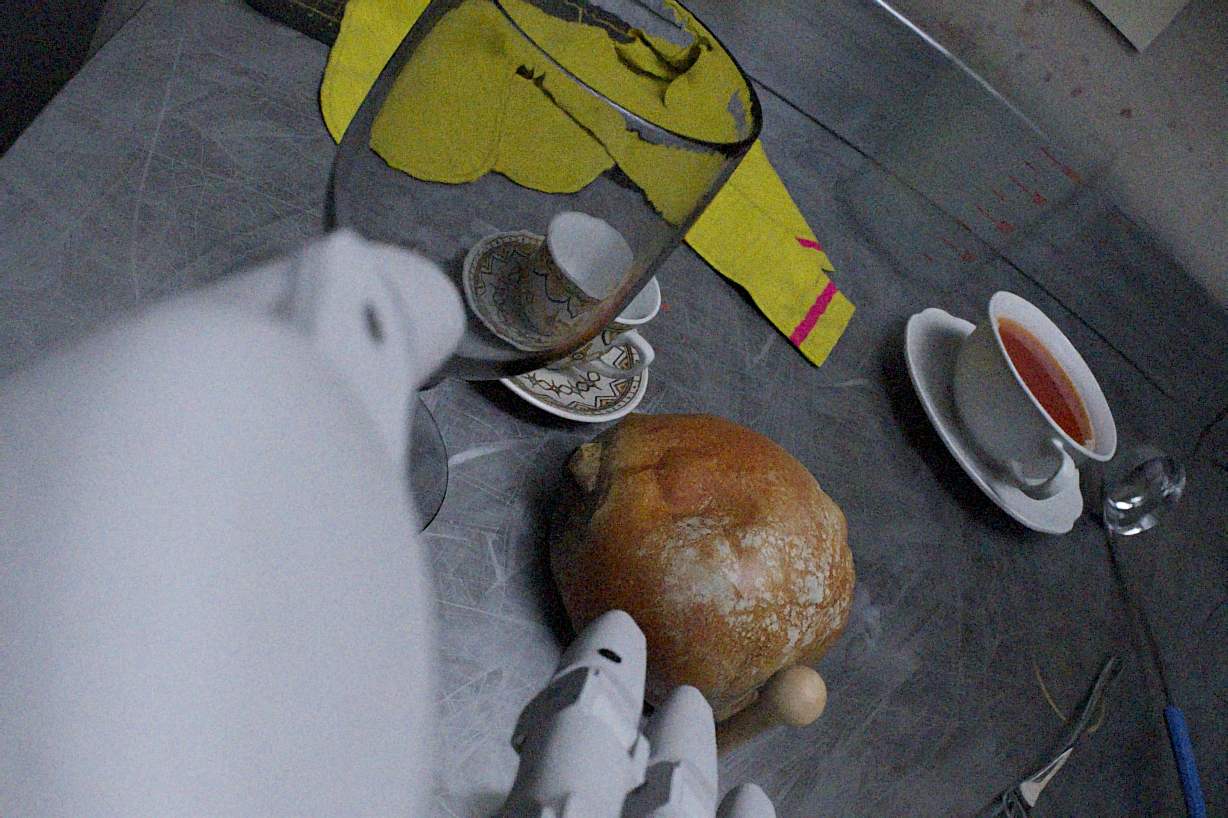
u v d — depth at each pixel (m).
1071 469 0.442
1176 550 0.636
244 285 0.060
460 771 0.263
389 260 0.074
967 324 0.575
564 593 0.303
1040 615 0.473
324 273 0.058
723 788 0.307
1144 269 0.732
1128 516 0.585
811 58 0.648
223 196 0.338
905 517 0.453
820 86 0.662
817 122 0.684
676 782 0.139
